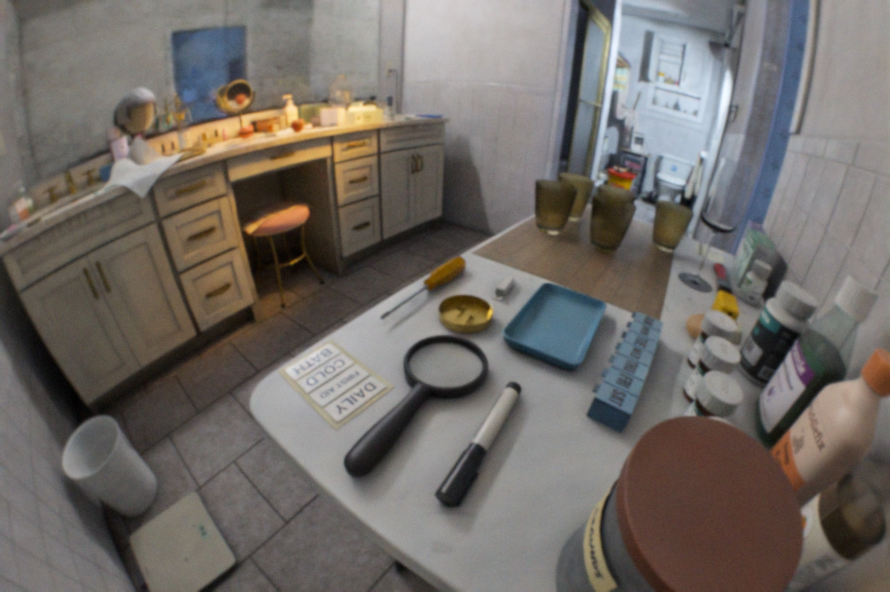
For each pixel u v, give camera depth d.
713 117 3.327
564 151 3.187
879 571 0.089
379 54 2.009
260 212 1.537
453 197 2.594
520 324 0.419
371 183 1.849
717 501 0.119
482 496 0.246
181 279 1.140
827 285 0.330
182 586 0.587
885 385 0.126
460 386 0.319
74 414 0.897
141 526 0.698
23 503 0.300
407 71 2.236
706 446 0.145
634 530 0.113
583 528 0.186
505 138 2.126
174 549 0.663
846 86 0.278
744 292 0.523
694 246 0.729
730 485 0.125
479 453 0.262
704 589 0.089
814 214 0.406
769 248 0.504
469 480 0.246
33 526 0.292
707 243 1.656
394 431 0.273
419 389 0.313
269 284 1.869
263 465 0.978
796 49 0.873
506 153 2.179
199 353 1.361
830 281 0.323
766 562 0.091
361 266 2.074
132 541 0.632
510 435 0.294
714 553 0.100
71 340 0.776
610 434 0.297
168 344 1.169
